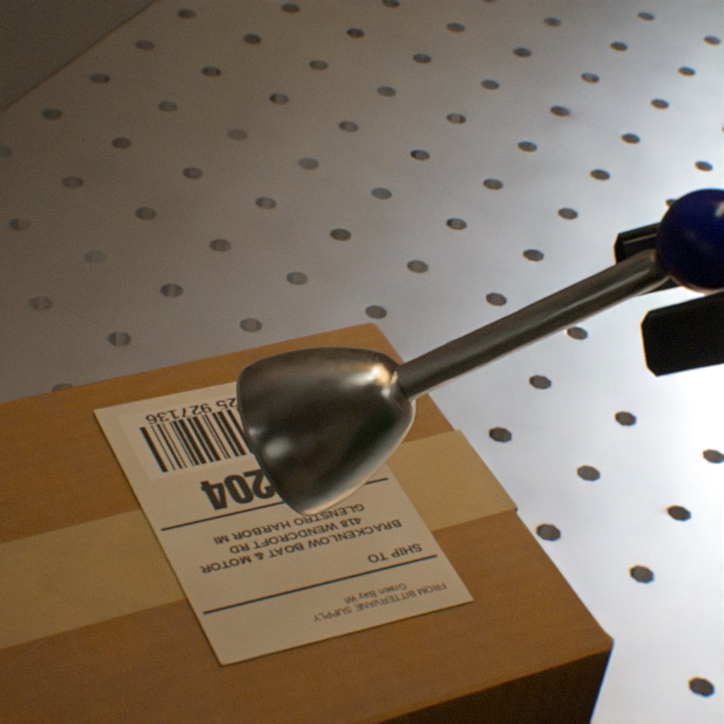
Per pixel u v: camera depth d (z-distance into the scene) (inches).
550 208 46.34
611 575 37.19
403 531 29.45
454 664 27.59
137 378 31.41
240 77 49.05
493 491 30.41
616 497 38.89
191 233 43.81
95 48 49.24
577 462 39.54
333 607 28.09
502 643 28.01
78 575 27.97
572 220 46.07
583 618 28.58
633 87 51.08
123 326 41.03
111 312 41.33
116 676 26.65
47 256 42.52
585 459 39.64
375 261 43.87
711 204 17.68
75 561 28.17
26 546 28.27
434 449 30.98
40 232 43.14
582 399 41.08
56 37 47.51
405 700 26.97
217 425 30.74
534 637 28.17
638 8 54.38
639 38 53.09
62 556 28.21
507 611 28.50
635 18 53.92
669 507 38.90
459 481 30.48
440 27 52.20
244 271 42.99
